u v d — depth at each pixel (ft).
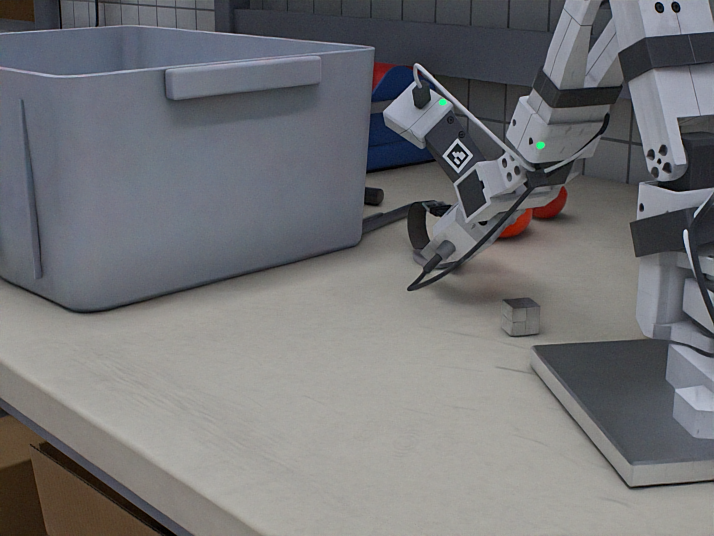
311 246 2.995
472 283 2.805
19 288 2.756
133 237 2.576
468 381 2.180
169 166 2.597
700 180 1.959
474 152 2.525
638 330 2.467
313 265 2.958
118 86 2.444
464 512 1.678
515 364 2.268
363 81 2.975
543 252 3.087
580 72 2.182
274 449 1.886
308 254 2.996
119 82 2.443
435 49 4.343
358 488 1.752
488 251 3.095
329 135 2.937
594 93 2.229
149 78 2.496
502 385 2.161
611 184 3.958
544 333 2.448
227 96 2.665
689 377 1.963
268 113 2.769
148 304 2.637
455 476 1.792
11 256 2.727
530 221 3.429
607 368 2.118
